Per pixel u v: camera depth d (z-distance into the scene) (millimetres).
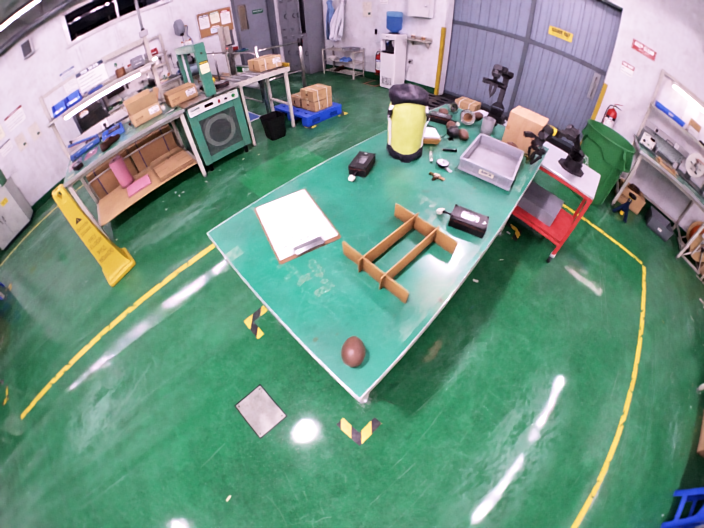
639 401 987
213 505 880
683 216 1722
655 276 1593
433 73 3669
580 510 685
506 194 1052
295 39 4520
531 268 1739
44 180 2654
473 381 1293
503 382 1269
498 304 1578
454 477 985
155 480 907
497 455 1024
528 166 1208
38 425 864
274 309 747
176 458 1016
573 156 1354
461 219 890
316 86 3070
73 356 1302
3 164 1755
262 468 1039
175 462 1000
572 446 957
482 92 3536
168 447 1048
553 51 2310
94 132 1797
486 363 1349
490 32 2772
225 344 1463
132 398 1195
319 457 1088
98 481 791
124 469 900
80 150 1689
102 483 792
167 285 1727
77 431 961
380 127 3091
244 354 1427
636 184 2246
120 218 2260
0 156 1637
